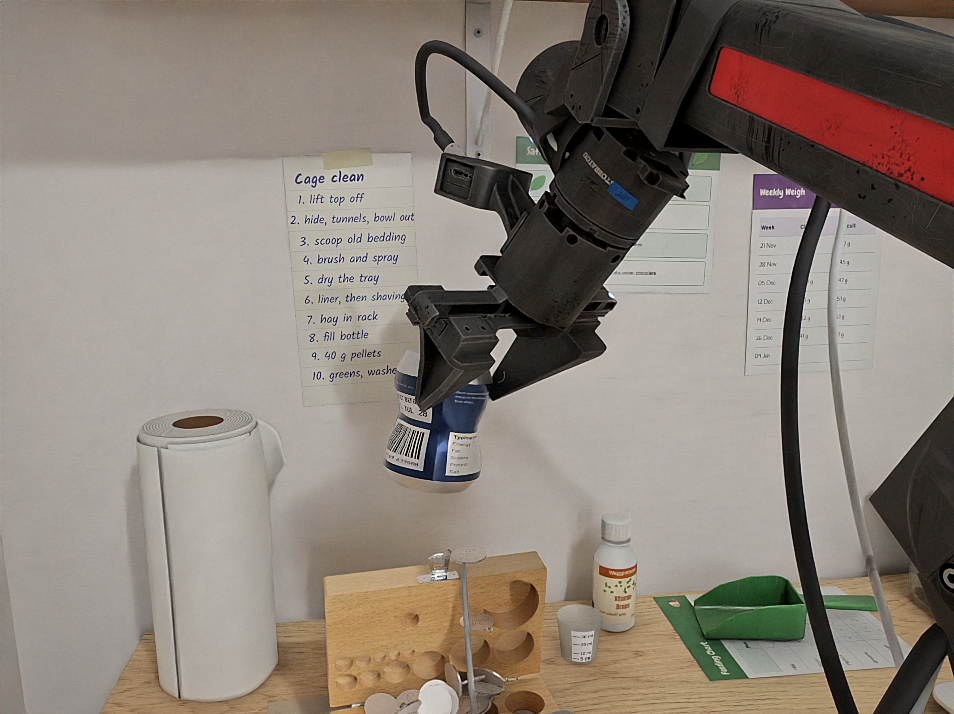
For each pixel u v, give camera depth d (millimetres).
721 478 795
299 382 714
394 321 714
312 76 665
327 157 678
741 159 734
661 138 289
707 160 728
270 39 655
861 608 692
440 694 509
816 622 280
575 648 653
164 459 573
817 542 826
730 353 770
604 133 372
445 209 703
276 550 741
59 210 656
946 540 172
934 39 212
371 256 700
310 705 604
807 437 800
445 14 671
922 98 189
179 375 697
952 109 181
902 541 185
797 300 302
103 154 653
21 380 678
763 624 681
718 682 631
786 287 764
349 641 507
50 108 640
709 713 591
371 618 506
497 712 523
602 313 490
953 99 181
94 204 659
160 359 692
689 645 686
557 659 667
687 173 373
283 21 654
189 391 701
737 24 252
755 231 748
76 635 728
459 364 382
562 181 375
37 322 671
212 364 699
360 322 710
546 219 383
